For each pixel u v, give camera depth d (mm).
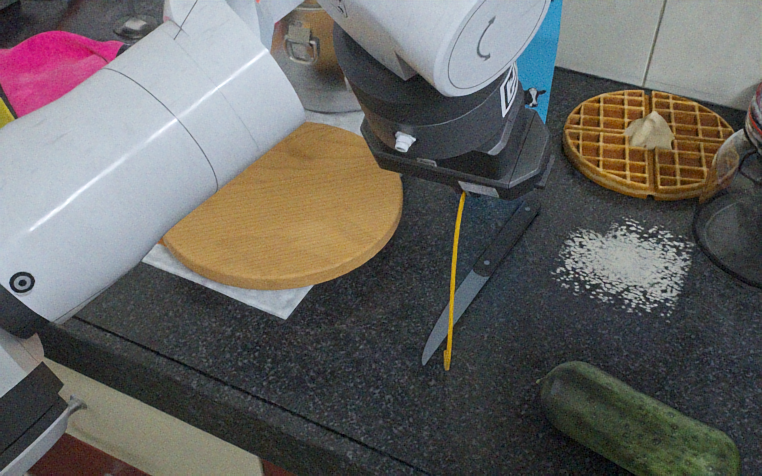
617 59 969
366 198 767
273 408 649
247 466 756
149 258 768
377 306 727
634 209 819
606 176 834
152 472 877
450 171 511
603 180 839
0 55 1003
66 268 301
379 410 647
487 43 334
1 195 292
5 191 292
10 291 294
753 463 613
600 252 774
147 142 304
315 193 772
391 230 744
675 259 768
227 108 312
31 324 313
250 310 724
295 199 766
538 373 672
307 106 928
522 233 795
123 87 307
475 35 323
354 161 808
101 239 304
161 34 318
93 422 866
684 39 919
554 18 742
